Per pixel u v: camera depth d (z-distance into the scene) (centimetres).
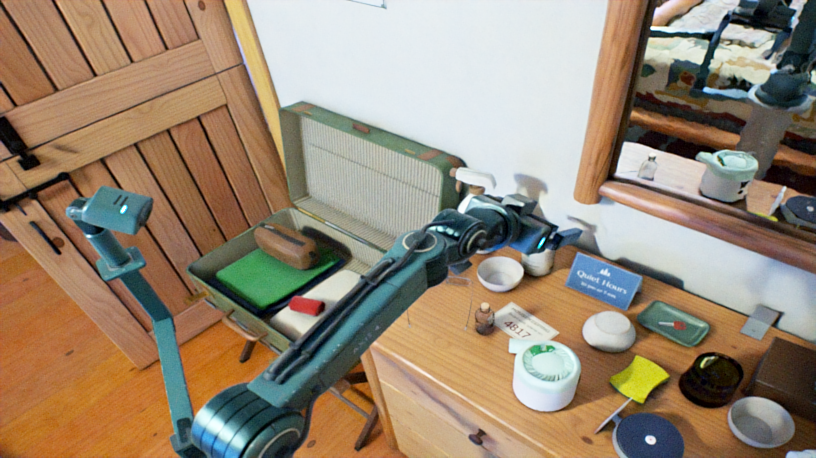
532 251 72.1
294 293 178.0
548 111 119.4
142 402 208.7
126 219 75.9
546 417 105.8
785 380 100.0
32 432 201.7
